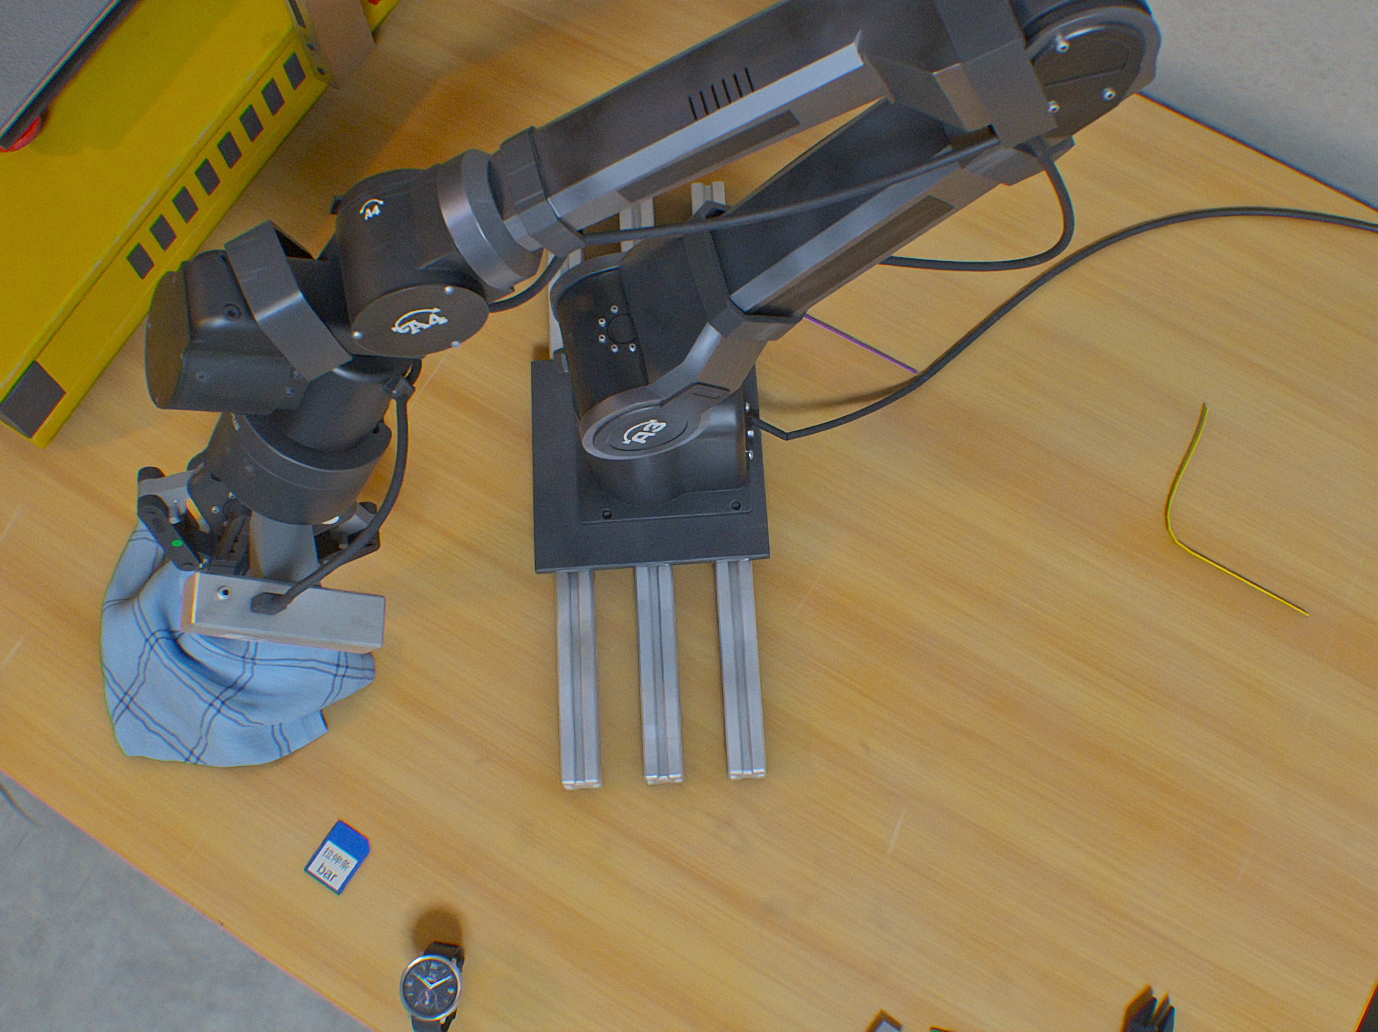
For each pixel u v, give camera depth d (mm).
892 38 534
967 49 521
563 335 754
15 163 891
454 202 591
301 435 687
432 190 605
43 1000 1553
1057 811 816
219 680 824
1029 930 794
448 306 613
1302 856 801
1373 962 779
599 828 823
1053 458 888
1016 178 603
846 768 829
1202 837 807
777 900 806
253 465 695
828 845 815
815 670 849
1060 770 824
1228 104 967
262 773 841
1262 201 944
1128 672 841
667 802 827
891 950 794
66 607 880
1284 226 937
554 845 821
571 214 590
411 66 1005
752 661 832
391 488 653
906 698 842
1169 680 839
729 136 566
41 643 872
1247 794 814
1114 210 945
